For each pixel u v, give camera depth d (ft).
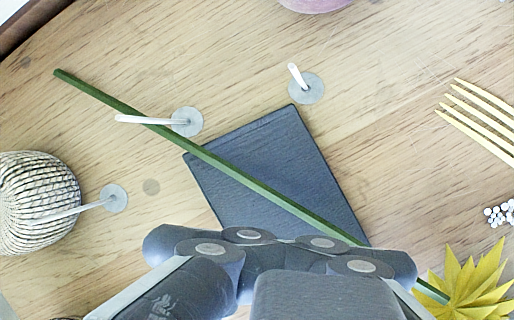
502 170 0.868
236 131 0.918
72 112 1.014
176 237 0.414
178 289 0.291
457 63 0.864
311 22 0.906
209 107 0.959
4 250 0.825
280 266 0.382
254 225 0.930
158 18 0.959
